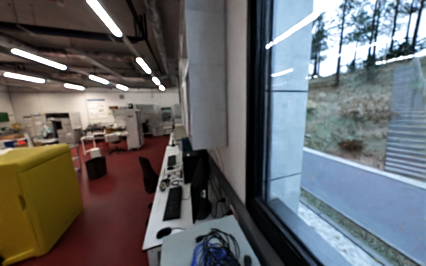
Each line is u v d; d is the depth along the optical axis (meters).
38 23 2.765
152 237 0.961
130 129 5.425
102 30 3.080
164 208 1.231
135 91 7.752
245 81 0.829
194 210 0.940
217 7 1.023
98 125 7.448
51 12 2.463
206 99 1.094
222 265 0.526
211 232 0.716
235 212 0.968
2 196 1.455
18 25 2.040
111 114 7.348
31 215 1.554
